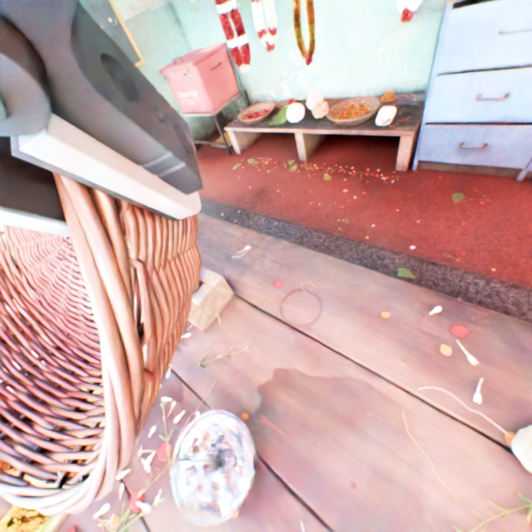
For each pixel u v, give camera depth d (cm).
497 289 99.5
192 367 39.4
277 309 41.4
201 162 255.3
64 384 15.9
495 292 99.0
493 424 25.7
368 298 38.0
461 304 33.6
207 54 196.6
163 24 215.3
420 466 25.3
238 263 50.6
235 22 172.9
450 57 108.0
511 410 25.9
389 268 119.0
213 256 54.1
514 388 26.9
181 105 236.8
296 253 47.8
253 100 241.4
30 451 12.6
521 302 94.2
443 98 119.8
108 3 182.8
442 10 118.5
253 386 34.9
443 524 22.6
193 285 10.8
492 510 22.3
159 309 7.0
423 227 128.1
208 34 217.0
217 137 284.5
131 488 31.5
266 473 28.5
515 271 102.0
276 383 34.3
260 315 41.7
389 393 29.9
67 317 18.7
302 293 41.9
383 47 154.7
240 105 255.4
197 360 39.9
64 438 12.8
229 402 34.5
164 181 5.2
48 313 19.1
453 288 104.7
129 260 5.6
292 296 42.1
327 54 175.4
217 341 41.0
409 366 31.0
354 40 160.5
